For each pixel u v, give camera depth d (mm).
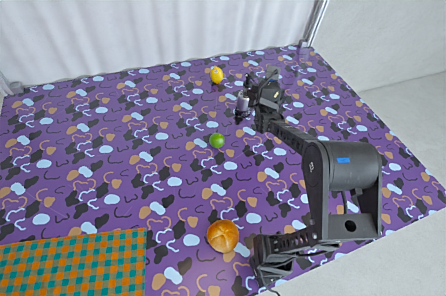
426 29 2088
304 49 1511
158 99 1157
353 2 1568
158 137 1028
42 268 712
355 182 325
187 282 725
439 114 2401
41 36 1014
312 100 1241
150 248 772
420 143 2149
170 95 1179
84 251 749
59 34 1032
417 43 2205
